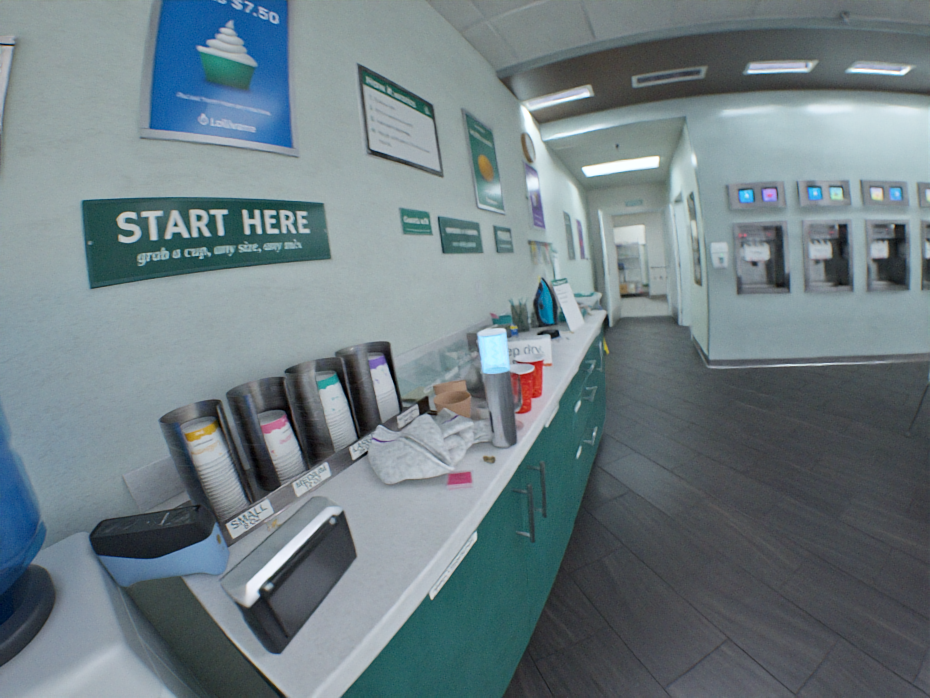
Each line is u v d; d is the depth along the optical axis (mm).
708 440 1915
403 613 331
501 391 642
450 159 1657
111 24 354
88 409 436
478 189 1913
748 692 505
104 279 461
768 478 1384
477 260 1887
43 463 344
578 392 1363
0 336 293
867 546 723
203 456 460
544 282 1543
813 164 2118
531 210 2805
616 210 6263
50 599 169
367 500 541
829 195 2092
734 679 565
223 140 658
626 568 1162
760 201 2498
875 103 1519
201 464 457
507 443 658
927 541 541
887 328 2009
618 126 3054
